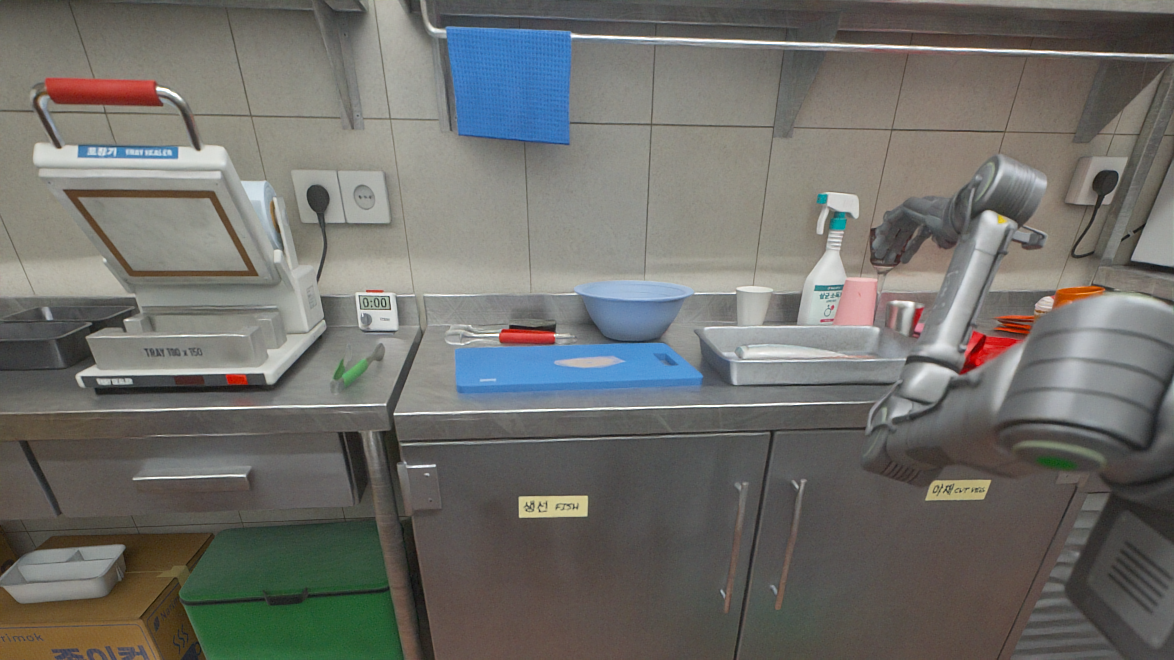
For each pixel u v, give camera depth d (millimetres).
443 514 1064
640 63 1260
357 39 1194
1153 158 1426
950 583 1272
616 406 999
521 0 1180
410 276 1418
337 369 1077
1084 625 1386
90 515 1052
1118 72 1326
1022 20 1281
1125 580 587
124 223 993
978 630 1351
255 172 1286
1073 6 1071
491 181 1339
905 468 919
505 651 1238
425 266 1411
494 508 1069
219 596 1276
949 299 900
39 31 1140
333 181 1275
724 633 1276
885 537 1192
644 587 1192
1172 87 1355
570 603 1193
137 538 1524
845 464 1099
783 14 1234
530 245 1412
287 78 1213
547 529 1102
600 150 1331
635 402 1017
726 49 1263
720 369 1128
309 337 1235
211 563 1370
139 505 1052
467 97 1060
